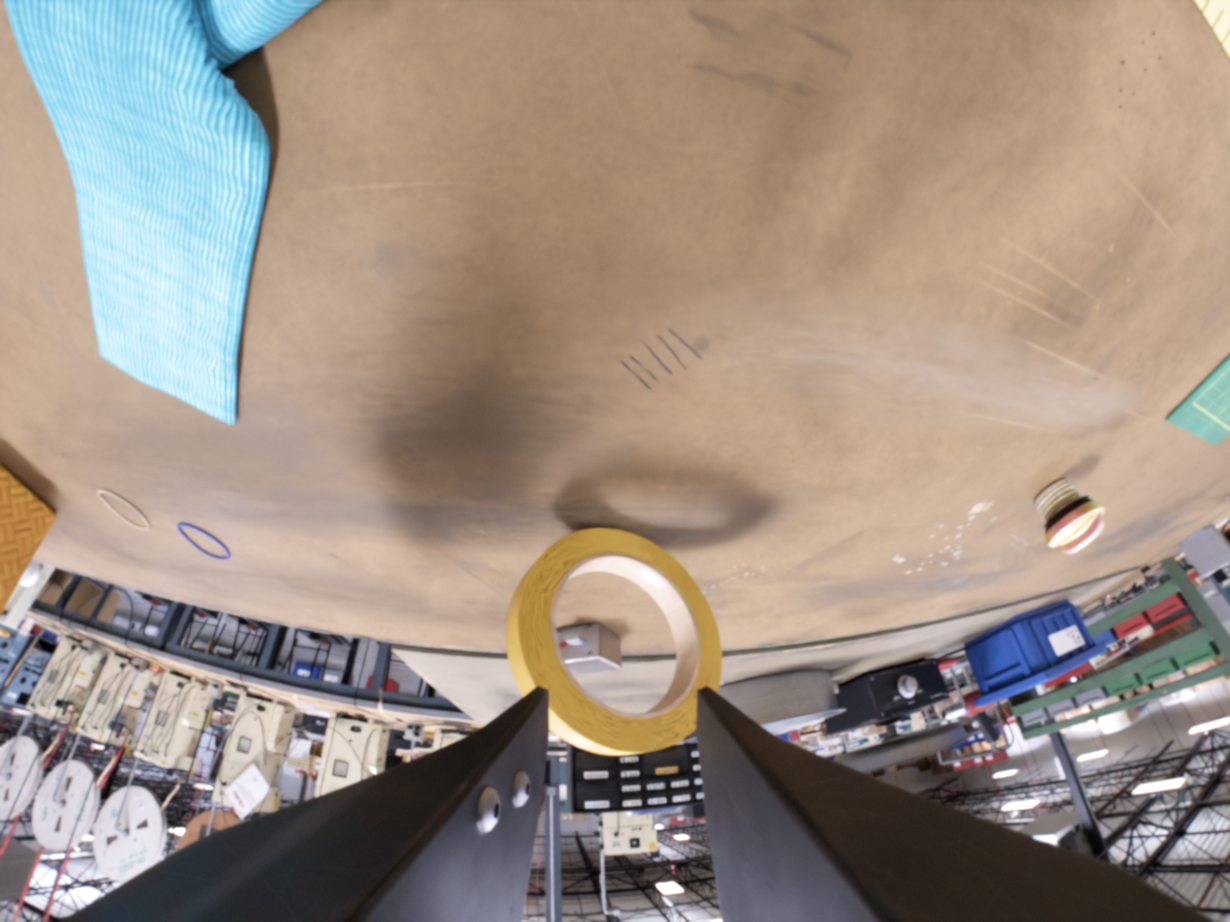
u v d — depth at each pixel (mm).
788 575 275
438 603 286
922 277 112
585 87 75
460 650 400
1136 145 62
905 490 206
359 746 1919
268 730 1814
